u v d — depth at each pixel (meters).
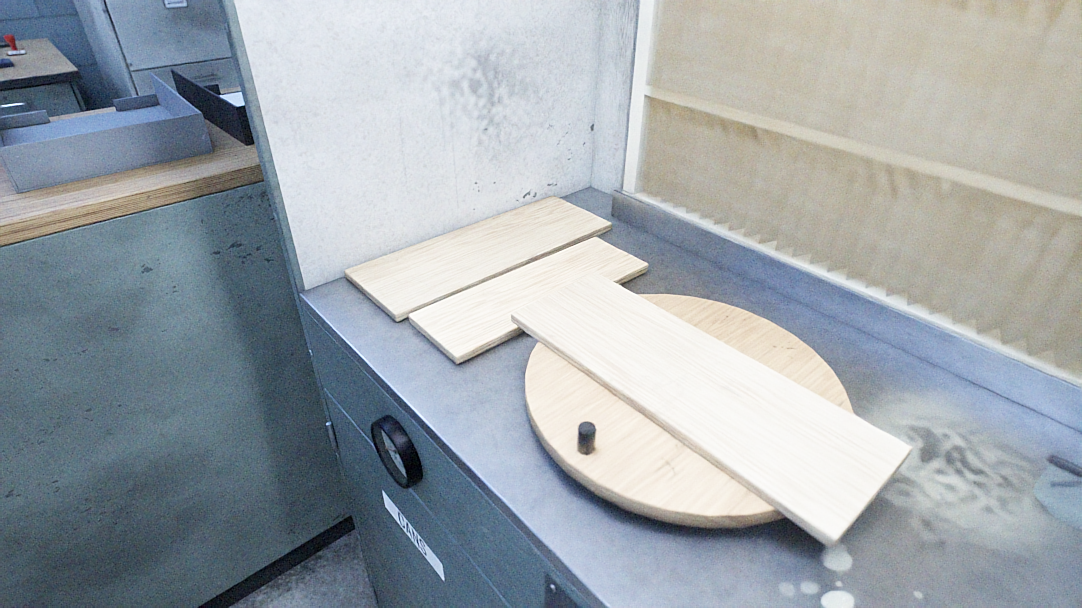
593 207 0.957
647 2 0.756
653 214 0.866
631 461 0.490
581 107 0.932
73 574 0.996
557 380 0.571
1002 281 0.573
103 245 0.822
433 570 0.739
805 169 0.679
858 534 0.471
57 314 0.820
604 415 0.533
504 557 0.538
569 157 0.962
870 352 0.659
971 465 0.529
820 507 0.441
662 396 0.537
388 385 0.609
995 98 0.526
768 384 0.551
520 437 0.551
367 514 0.911
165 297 0.904
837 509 0.440
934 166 0.581
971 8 0.516
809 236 0.705
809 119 0.655
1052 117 0.502
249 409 1.083
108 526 1.000
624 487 0.469
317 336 0.750
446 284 0.742
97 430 0.922
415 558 0.786
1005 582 0.439
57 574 0.977
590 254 0.808
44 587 0.972
